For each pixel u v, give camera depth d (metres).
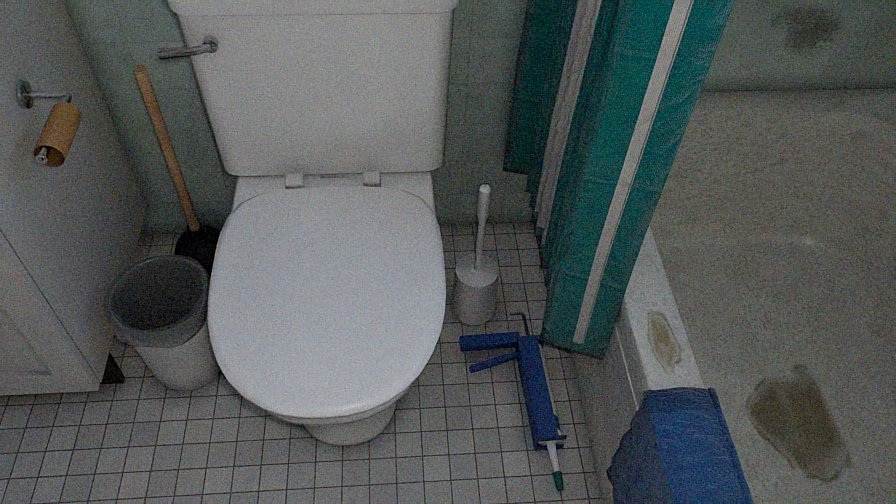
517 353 1.569
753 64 1.516
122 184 1.549
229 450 1.430
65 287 1.264
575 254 1.166
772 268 1.695
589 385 1.441
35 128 1.176
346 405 1.028
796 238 1.742
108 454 1.416
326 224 1.235
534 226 1.835
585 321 1.276
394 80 1.215
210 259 1.647
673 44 0.868
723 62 1.507
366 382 1.048
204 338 1.414
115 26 1.343
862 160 1.585
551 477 1.417
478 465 1.427
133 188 1.614
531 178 1.581
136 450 1.423
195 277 1.450
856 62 1.532
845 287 1.652
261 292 1.142
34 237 1.161
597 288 1.205
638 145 0.985
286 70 1.184
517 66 1.432
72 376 1.343
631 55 0.889
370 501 1.374
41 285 1.178
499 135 1.615
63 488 1.371
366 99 1.242
